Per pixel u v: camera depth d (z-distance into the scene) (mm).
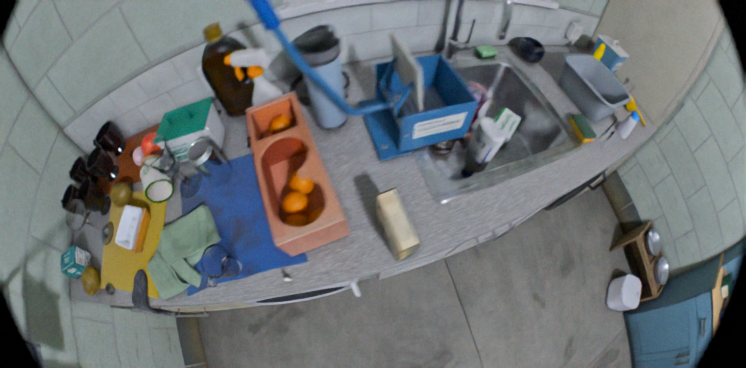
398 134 591
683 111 575
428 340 1055
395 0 586
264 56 466
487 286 1185
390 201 420
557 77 747
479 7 675
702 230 429
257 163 453
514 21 745
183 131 492
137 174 563
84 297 327
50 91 312
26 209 210
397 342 1059
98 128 548
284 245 385
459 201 507
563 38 855
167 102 631
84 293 335
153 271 398
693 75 313
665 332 415
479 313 1108
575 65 690
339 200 517
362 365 995
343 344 1060
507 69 773
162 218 490
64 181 439
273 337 1067
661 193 841
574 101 663
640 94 681
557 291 1104
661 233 823
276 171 544
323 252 460
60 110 389
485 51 763
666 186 793
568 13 724
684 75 370
